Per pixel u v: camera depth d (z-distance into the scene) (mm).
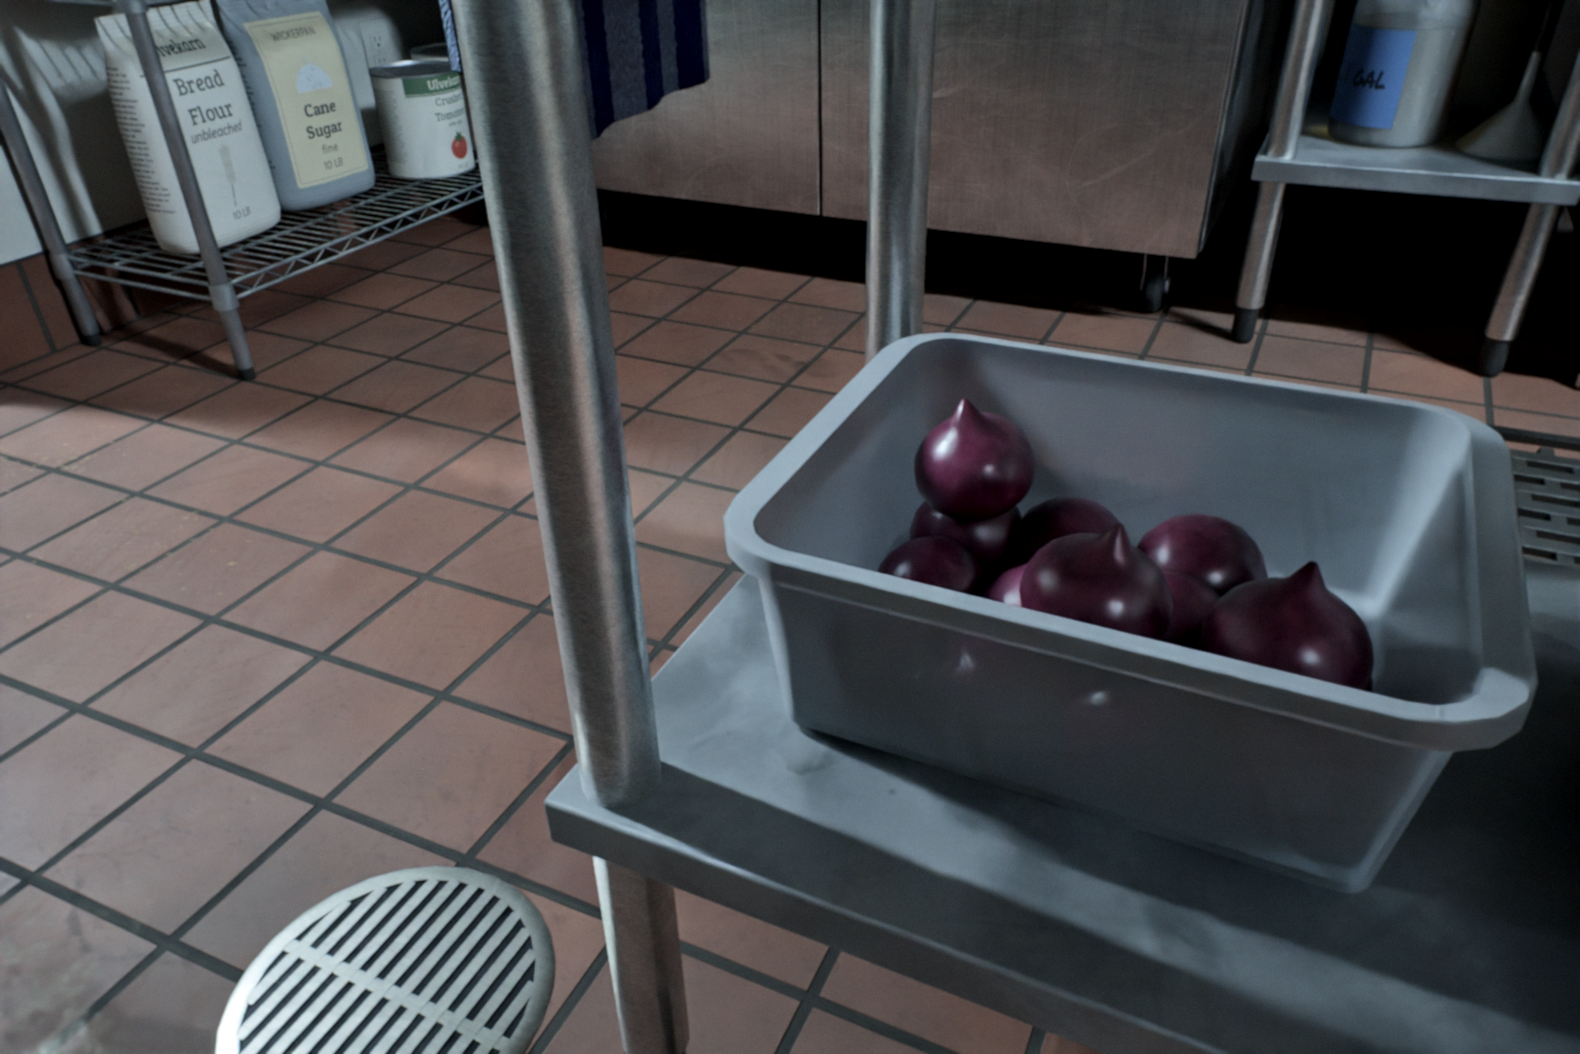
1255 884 531
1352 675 510
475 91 401
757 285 2025
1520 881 531
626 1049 698
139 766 1017
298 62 1858
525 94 396
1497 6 1699
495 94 397
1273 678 456
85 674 1129
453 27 540
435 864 912
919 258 796
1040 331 1817
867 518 705
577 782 596
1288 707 455
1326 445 685
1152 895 527
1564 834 555
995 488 667
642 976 650
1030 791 568
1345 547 702
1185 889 529
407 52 2345
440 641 1160
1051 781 556
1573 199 1474
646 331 1853
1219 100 1571
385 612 1205
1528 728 617
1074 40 1612
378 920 866
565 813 581
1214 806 518
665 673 670
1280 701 455
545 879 897
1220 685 464
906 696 565
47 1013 810
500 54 389
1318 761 476
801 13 1761
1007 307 1909
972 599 506
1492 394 1587
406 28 2330
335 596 1232
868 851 552
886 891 531
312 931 859
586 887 889
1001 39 1653
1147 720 504
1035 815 569
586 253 434
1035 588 563
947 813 572
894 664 554
